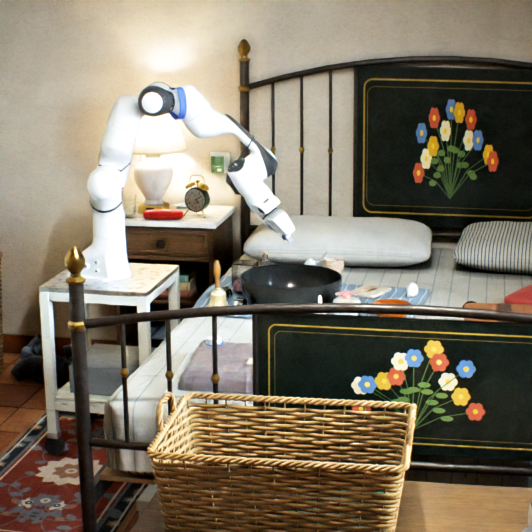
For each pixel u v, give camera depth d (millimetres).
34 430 4300
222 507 2333
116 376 3998
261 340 2794
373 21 4556
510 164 4533
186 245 4569
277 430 2842
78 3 4775
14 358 5148
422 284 4066
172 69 4765
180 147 4624
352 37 4588
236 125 3892
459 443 2757
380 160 4633
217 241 4613
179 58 4748
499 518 2462
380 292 3907
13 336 5198
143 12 4731
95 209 3934
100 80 4837
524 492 2586
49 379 3991
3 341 5215
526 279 4121
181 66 4755
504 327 2667
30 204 5035
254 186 3830
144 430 2959
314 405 2807
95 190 3854
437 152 4580
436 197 4624
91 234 5012
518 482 2794
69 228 5026
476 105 4504
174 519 2360
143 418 2951
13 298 5161
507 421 2720
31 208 5039
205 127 3860
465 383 2718
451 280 4116
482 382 2709
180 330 3562
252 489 2301
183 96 3836
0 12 4852
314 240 4266
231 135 4784
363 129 4617
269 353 2797
